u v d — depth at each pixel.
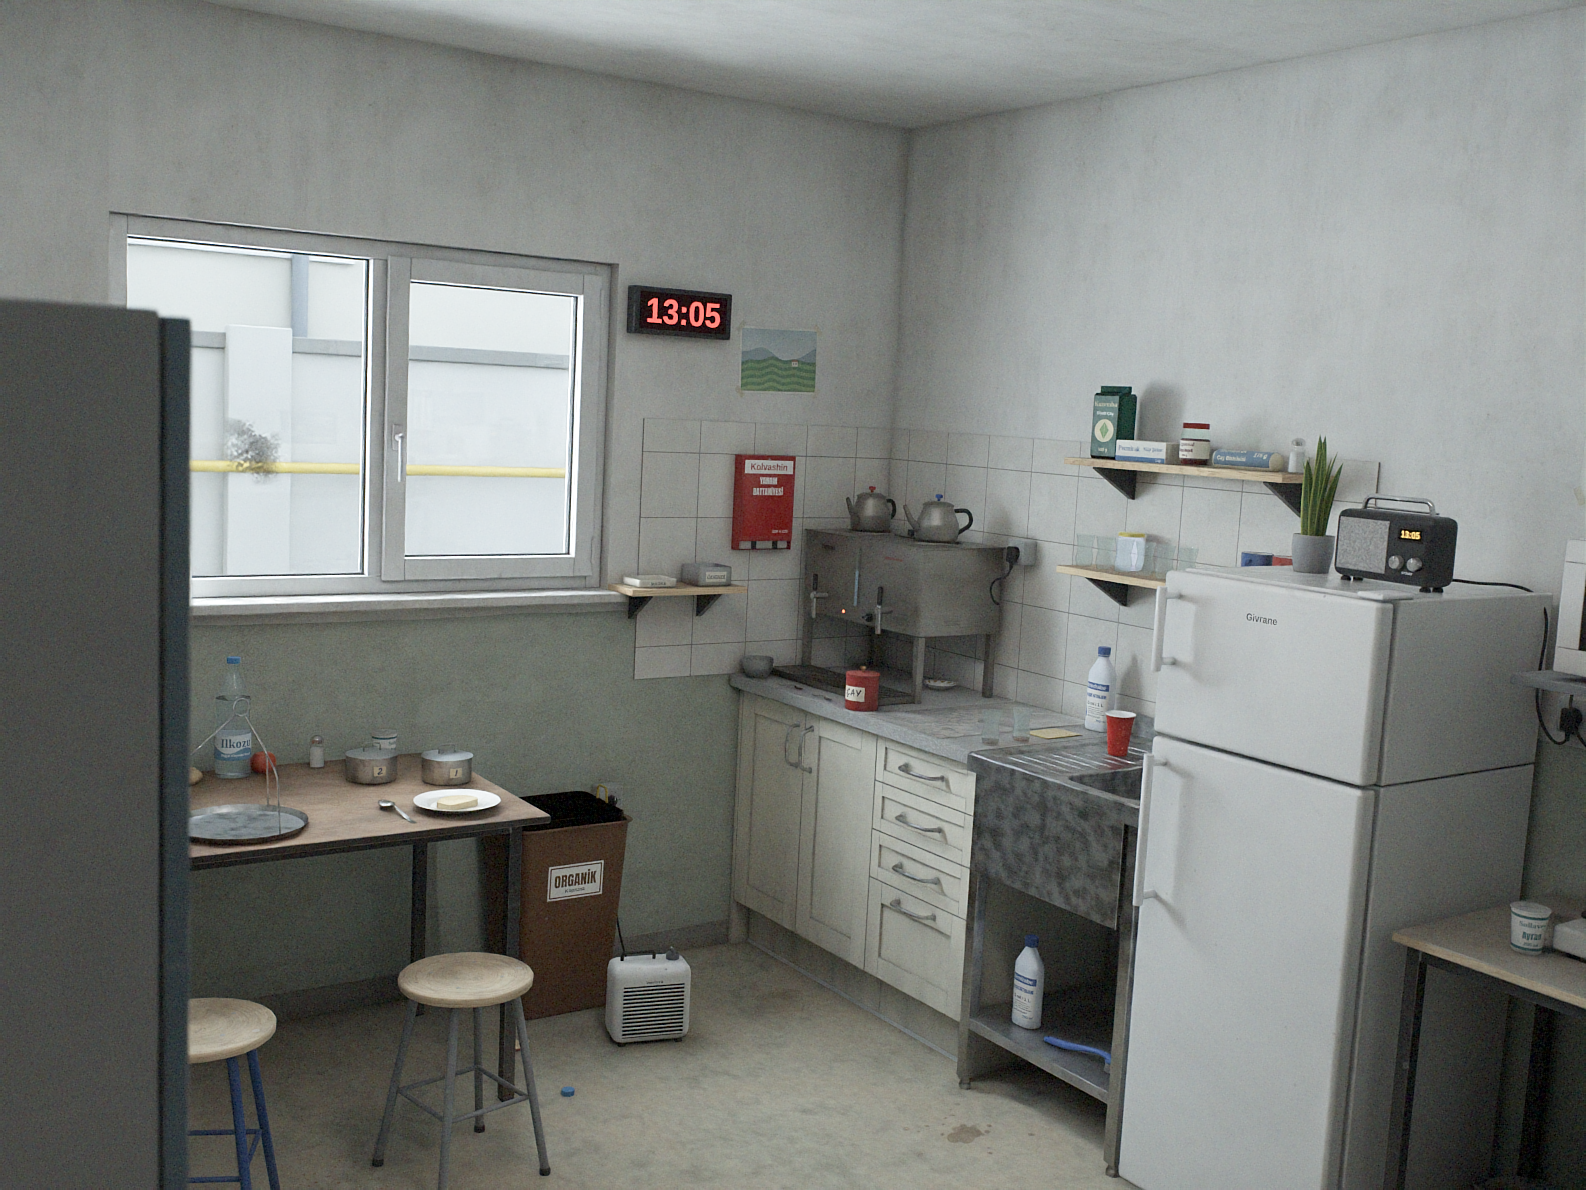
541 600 4.544
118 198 3.851
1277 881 3.223
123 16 3.806
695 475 4.868
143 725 0.877
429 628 4.446
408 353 4.335
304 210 4.105
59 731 0.853
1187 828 3.419
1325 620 3.110
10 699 0.837
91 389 0.840
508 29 4.028
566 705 4.723
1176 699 3.435
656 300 4.669
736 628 5.026
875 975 4.501
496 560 4.560
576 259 4.569
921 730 4.281
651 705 4.890
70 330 0.831
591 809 4.686
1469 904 3.314
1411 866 3.177
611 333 4.686
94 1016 0.882
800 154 4.940
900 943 4.413
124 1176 0.903
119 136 3.835
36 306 0.820
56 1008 0.870
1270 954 3.243
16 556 0.830
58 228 3.785
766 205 4.894
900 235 5.199
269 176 4.045
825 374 5.101
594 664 4.758
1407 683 3.089
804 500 5.111
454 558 4.488
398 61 4.193
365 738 4.382
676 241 4.732
